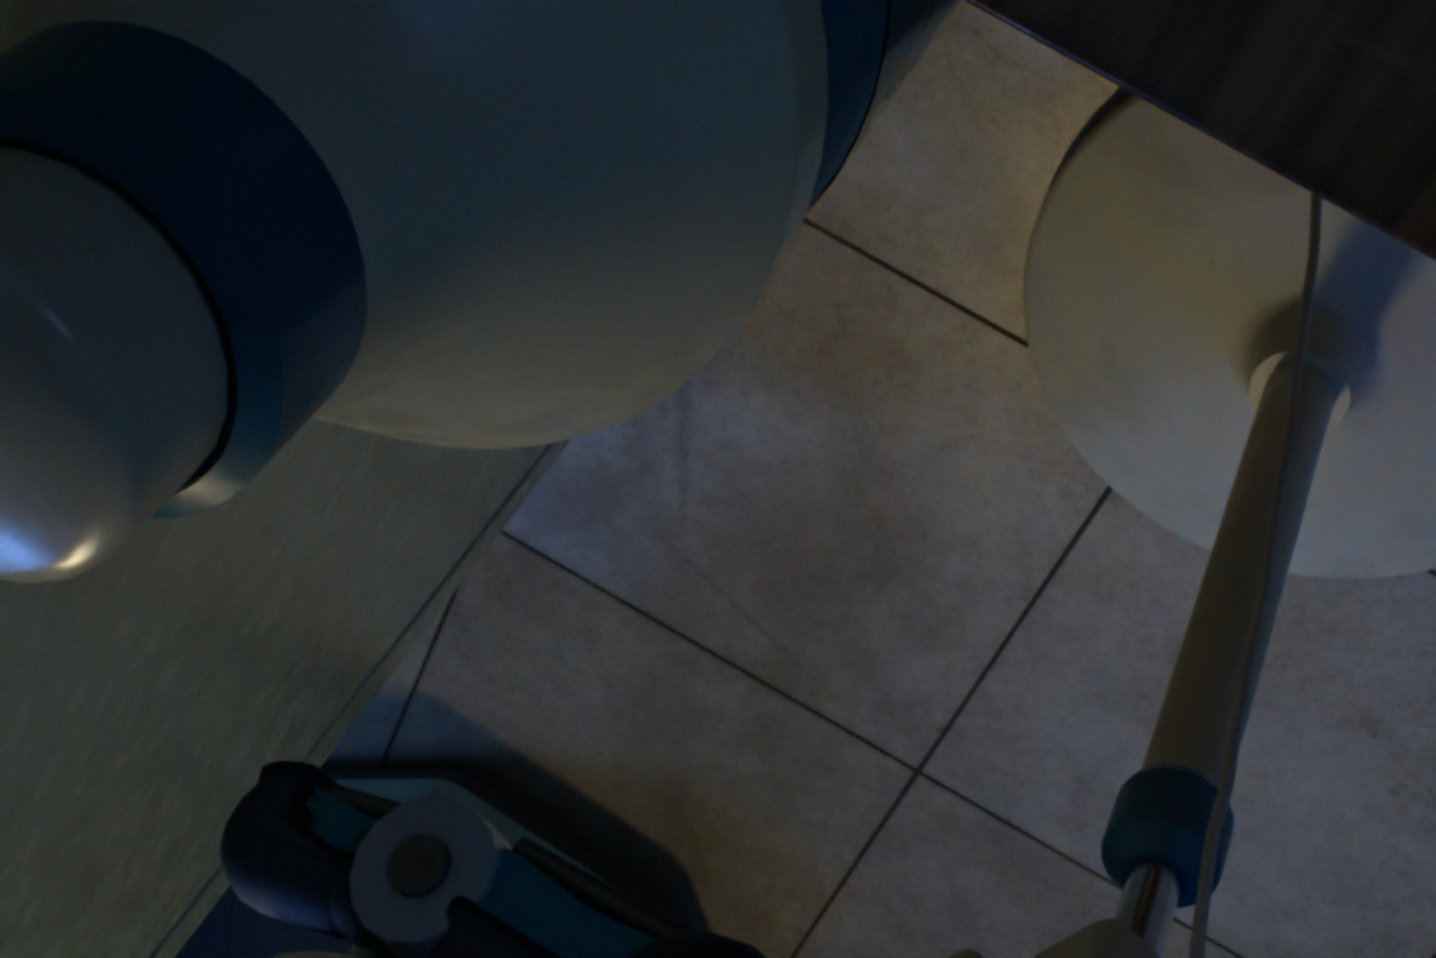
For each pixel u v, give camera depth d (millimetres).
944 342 1543
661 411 1666
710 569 1733
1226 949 1756
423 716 1944
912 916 1860
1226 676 1104
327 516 967
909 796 1788
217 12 248
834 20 296
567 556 1780
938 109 1448
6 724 689
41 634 673
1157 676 1633
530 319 280
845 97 309
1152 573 1585
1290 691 1598
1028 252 1456
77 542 232
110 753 830
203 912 1209
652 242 282
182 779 975
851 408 1602
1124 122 1378
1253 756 1641
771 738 1808
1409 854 1639
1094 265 1426
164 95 237
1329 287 1352
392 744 1981
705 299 295
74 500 228
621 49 266
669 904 1961
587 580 1788
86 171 233
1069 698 1674
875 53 319
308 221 244
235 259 234
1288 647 1578
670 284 289
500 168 263
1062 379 1489
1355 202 545
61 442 224
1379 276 1340
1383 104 529
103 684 770
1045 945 1823
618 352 296
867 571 1678
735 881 1915
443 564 1352
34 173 229
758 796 1849
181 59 243
